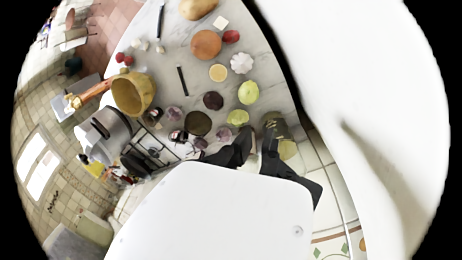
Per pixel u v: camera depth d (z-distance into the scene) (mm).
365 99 67
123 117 393
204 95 343
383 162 57
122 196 1017
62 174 609
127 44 230
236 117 329
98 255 247
